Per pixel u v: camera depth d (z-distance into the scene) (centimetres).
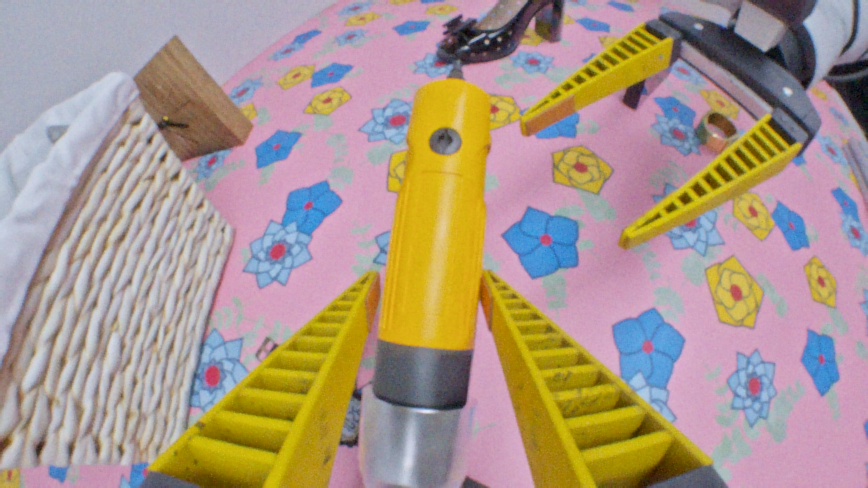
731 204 27.9
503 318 10.0
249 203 34.0
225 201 34.7
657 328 23.1
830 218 25.0
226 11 44.1
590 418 5.3
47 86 22.5
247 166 37.3
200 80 31.8
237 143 39.3
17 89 19.0
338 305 10.9
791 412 16.6
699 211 11.8
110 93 13.6
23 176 17.6
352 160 35.2
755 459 15.7
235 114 38.1
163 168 20.5
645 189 29.8
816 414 15.7
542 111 15.5
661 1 59.0
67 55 23.3
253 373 6.6
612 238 27.5
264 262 29.8
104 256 15.0
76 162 11.9
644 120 35.0
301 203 32.9
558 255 27.3
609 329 23.7
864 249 22.0
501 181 31.7
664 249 26.4
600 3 55.5
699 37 13.8
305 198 33.2
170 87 29.6
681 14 14.9
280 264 29.5
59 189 10.8
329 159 35.7
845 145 30.2
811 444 14.6
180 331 22.4
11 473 16.8
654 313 23.7
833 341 18.3
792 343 19.6
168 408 19.6
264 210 33.1
